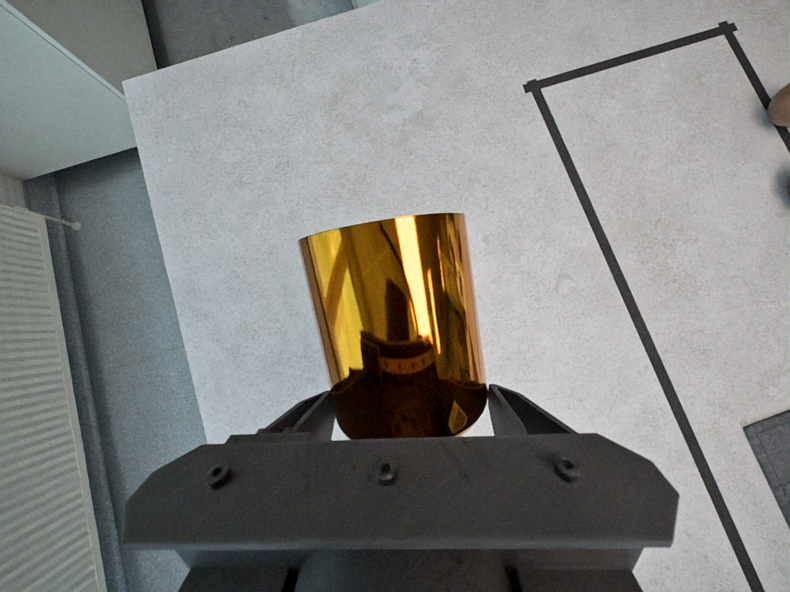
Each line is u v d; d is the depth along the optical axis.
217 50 1.416
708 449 0.341
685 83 0.401
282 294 0.371
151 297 1.265
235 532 0.050
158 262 1.284
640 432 0.345
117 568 1.122
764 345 0.355
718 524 0.331
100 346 1.240
